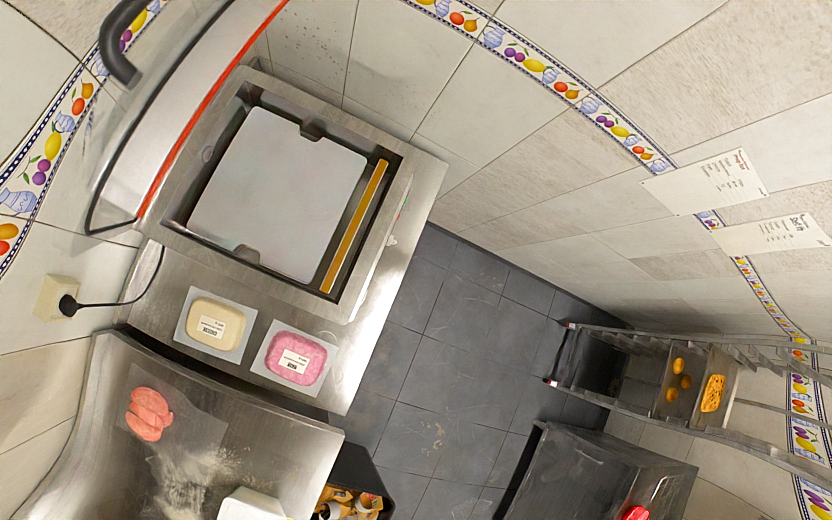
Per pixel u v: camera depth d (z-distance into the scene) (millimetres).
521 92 635
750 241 651
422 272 1774
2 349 315
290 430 706
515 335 1901
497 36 527
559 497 1363
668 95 462
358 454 1426
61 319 388
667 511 1071
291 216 626
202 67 207
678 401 1256
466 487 1700
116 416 572
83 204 428
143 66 434
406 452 1629
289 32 705
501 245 1630
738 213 602
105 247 543
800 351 967
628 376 1975
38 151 281
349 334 852
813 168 384
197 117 213
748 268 764
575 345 1835
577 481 1329
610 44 437
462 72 649
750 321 1087
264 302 799
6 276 290
